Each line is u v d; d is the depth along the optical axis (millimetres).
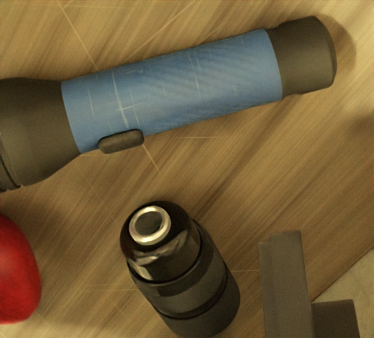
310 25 305
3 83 303
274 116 362
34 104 296
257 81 303
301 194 410
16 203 380
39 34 306
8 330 466
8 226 359
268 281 121
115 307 465
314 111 364
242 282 466
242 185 397
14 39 306
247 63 301
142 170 376
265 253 126
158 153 369
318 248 452
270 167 390
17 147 293
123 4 302
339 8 320
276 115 362
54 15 300
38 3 295
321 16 322
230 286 410
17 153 294
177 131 360
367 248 460
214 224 418
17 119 293
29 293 360
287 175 397
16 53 311
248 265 453
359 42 336
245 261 450
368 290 462
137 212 375
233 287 415
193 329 409
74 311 461
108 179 377
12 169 299
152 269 368
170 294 380
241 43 305
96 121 301
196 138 365
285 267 121
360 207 428
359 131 380
